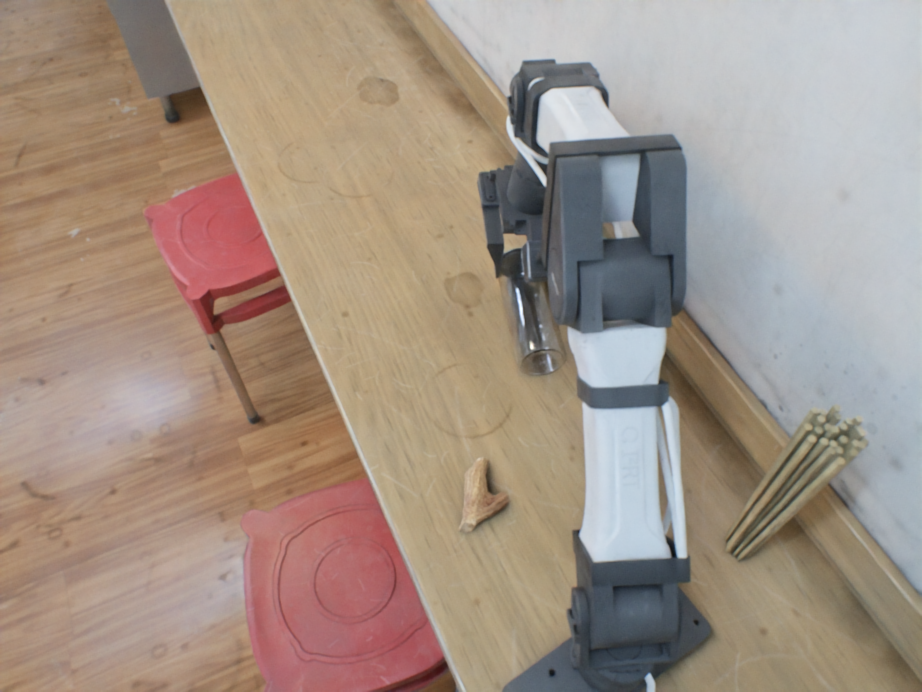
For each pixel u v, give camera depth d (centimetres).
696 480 77.1
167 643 140.4
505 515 74.8
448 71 121.0
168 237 140.2
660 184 50.1
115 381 176.3
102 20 272.1
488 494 74.3
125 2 199.6
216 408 171.8
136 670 137.5
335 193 103.4
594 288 51.3
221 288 132.6
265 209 101.5
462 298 91.9
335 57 123.5
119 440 166.7
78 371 178.1
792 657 66.6
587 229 50.4
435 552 72.5
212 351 181.6
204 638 141.0
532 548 72.7
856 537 67.3
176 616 143.4
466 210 101.4
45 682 136.3
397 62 122.6
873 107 51.9
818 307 63.9
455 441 79.9
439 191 103.7
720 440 79.9
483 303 91.4
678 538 54.0
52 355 180.9
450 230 99.1
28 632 141.6
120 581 147.5
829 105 55.3
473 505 73.2
